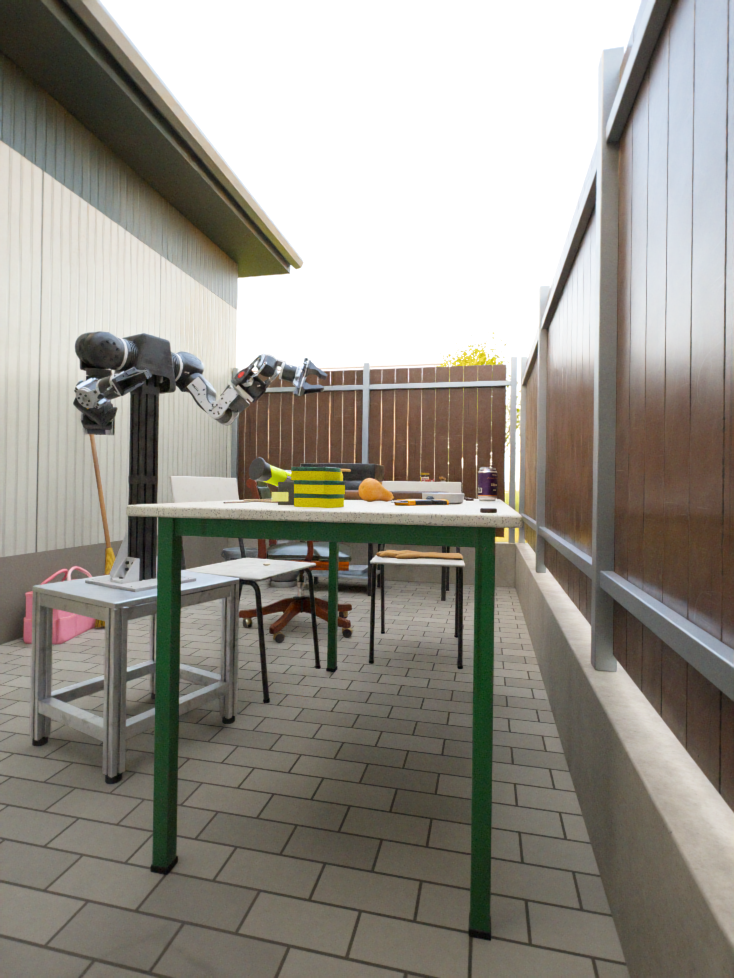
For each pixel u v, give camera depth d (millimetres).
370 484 1465
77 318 2931
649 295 991
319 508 991
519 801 1300
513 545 4129
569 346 1958
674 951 641
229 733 1633
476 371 4269
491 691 901
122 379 1271
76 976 822
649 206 999
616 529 1217
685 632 714
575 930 921
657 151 955
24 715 1738
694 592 759
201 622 2944
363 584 4166
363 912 953
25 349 2605
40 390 2695
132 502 1618
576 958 866
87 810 1239
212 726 1679
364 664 2287
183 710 1536
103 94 2722
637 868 797
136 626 2842
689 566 779
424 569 4285
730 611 647
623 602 1032
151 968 837
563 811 1262
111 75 2608
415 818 1227
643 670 997
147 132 3012
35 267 2655
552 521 2387
